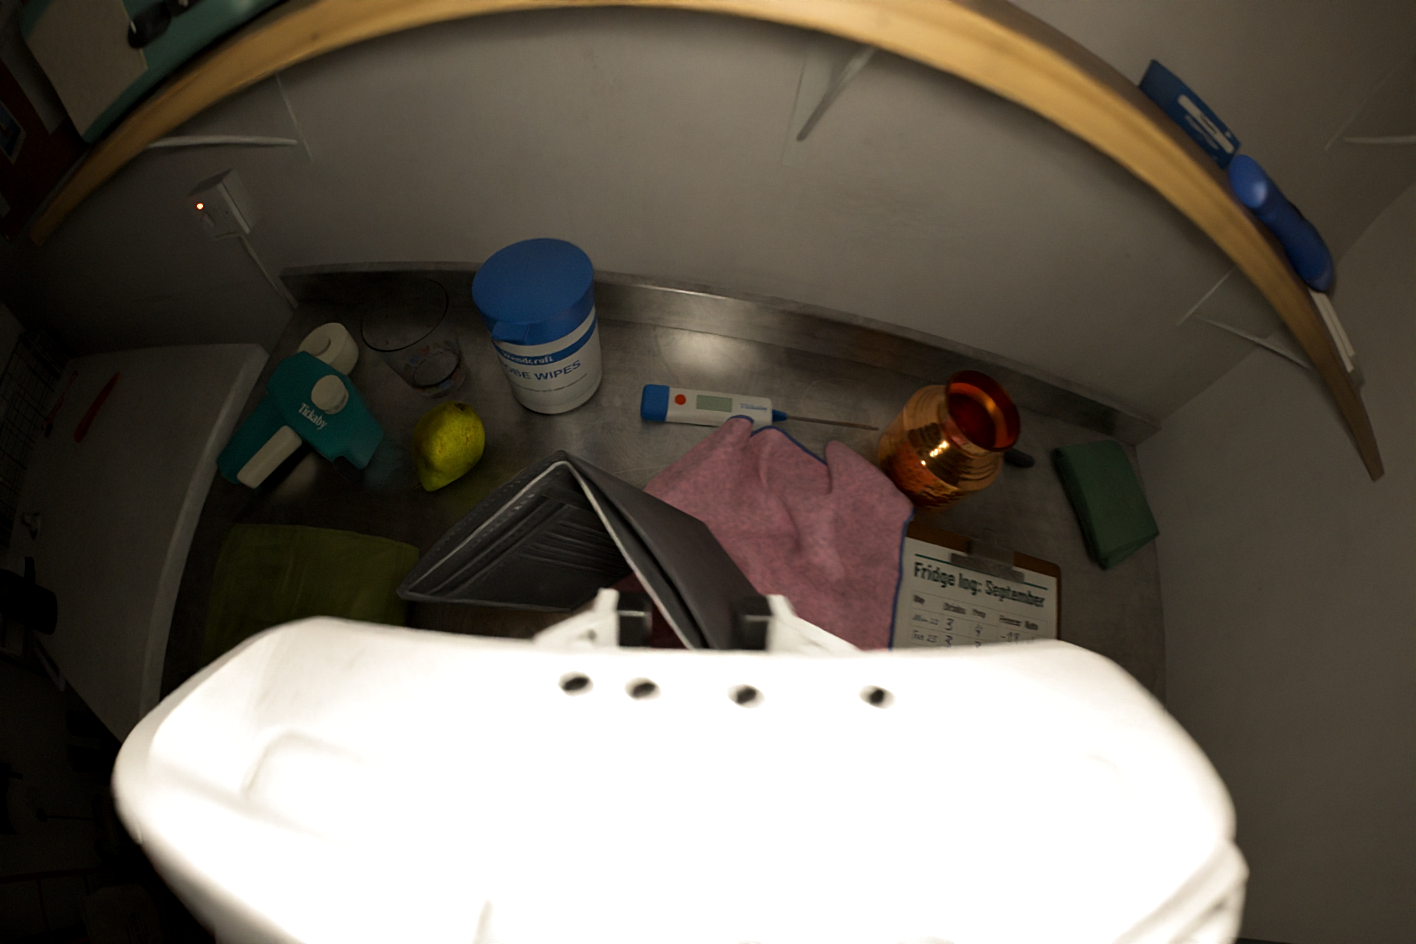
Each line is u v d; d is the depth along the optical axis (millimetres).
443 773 60
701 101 298
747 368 515
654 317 514
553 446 467
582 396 470
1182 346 371
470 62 264
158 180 274
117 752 845
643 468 465
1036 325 435
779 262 444
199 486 461
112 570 388
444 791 58
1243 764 252
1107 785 53
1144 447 537
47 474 408
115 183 230
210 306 536
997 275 393
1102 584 459
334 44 83
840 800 60
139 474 441
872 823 56
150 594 390
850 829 55
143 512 424
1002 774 61
